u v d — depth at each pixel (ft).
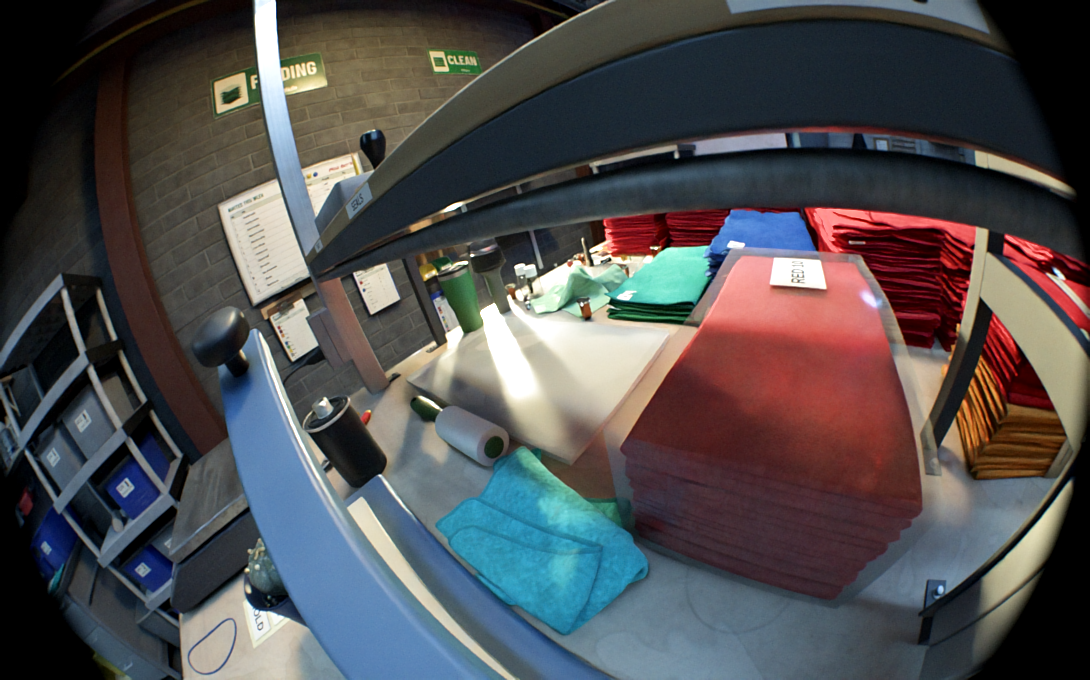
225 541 0.718
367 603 0.248
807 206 0.180
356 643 0.205
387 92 5.121
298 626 0.585
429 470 1.282
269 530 0.280
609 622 0.581
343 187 0.948
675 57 0.164
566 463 1.136
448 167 0.389
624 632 0.545
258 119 3.357
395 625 0.235
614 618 0.588
